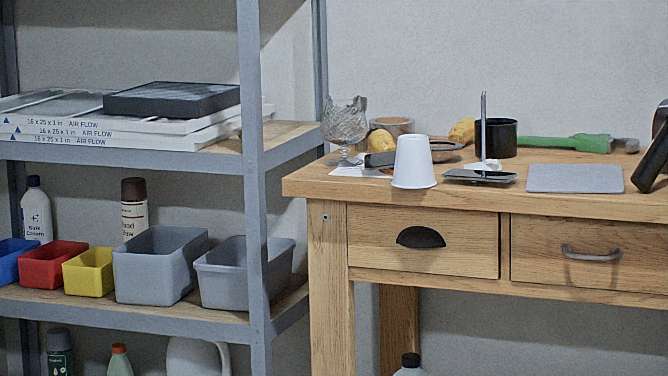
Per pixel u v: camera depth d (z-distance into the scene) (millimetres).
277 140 3110
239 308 3145
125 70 3507
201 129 3110
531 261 2720
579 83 3078
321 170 2892
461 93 3186
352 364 2938
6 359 3847
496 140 2934
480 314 3288
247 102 2936
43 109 3278
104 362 3728
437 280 2811
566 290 2712
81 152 3123
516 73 3127
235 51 3379
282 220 3432
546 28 3079
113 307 3205
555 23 3069
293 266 3448
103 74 3534
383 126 3112
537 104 3124
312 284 2915
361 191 2771
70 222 3671
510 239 2740
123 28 3483
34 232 3607
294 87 3341
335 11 3259
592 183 2694
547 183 2703
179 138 3019
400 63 3226
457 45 3165
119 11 3476
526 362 3270
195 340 3441
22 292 3336
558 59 3084
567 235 2681
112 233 3628
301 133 3182
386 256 2835
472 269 2770
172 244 3423
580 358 3218
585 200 2602
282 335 3503
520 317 3251
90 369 3750
